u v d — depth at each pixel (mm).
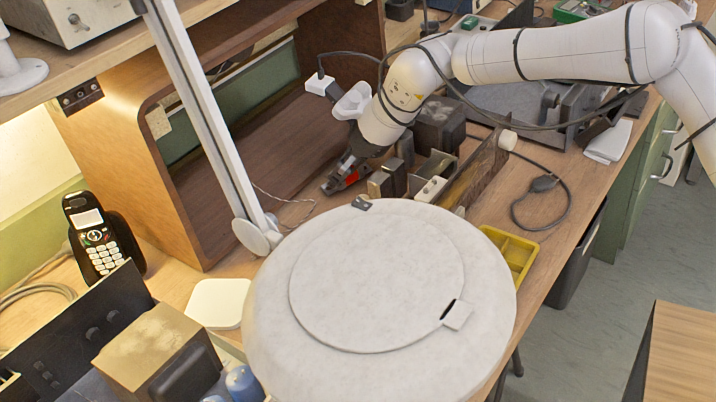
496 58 767
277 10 937
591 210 1065
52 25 632
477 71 792
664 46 637
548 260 975
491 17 1619
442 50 855
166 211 883
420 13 1509
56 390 749
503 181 1122
